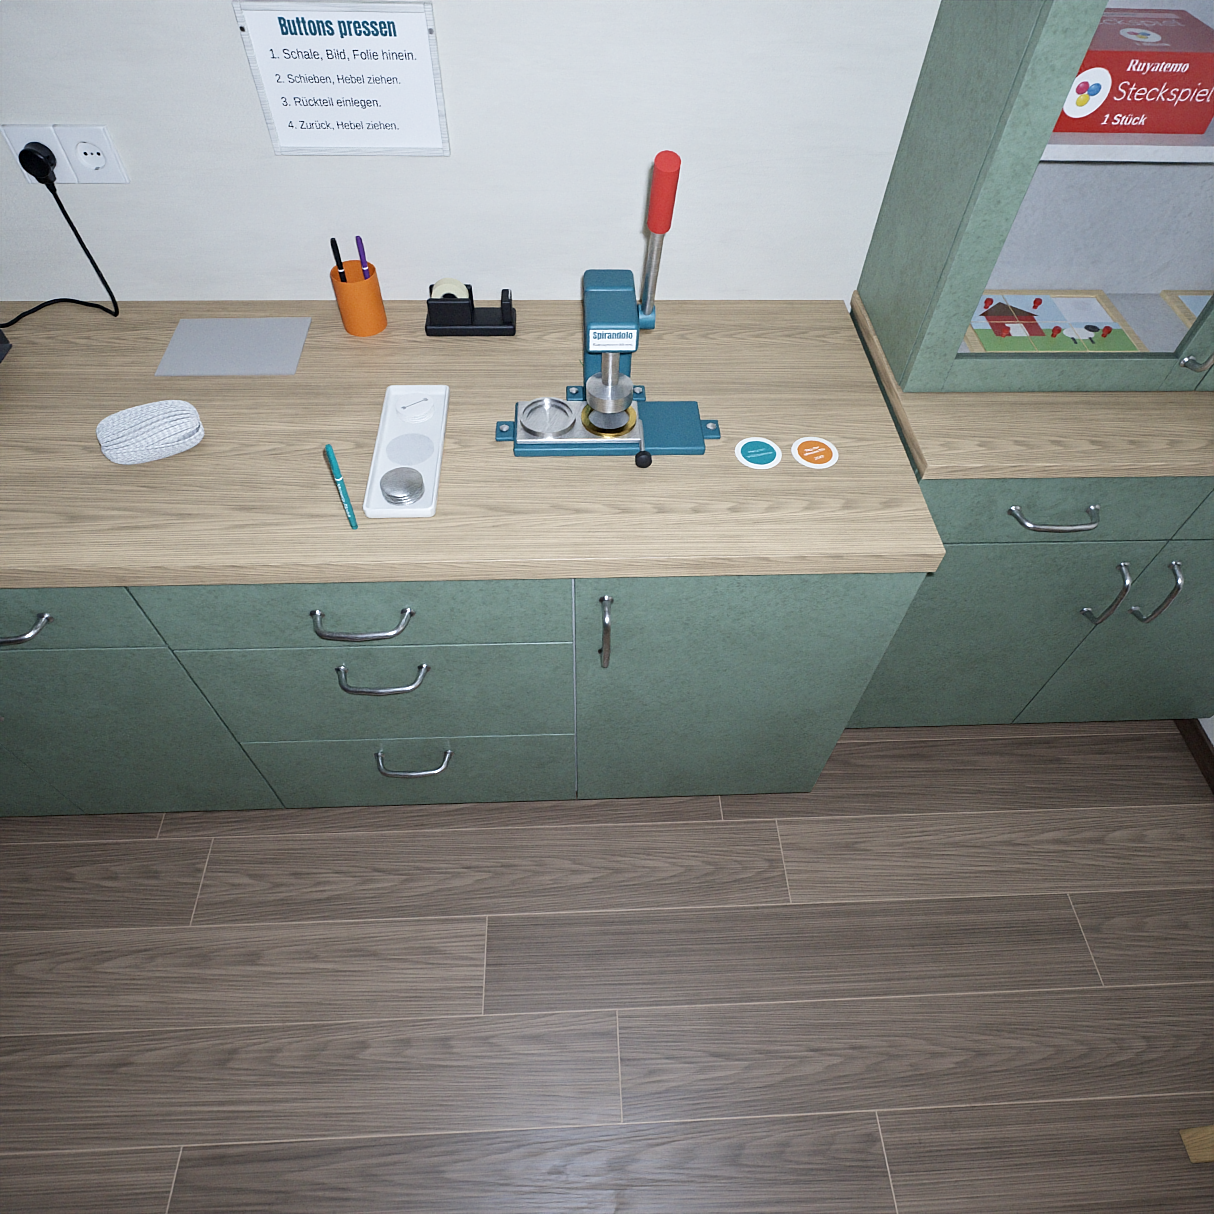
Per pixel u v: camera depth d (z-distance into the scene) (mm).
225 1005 1498
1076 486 1201
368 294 1273
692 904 1637
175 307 1361
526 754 1490
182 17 1055
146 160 1193
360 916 1604
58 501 1075
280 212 1263
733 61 1125
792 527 1082
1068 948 1603
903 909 1642
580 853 1696
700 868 1683
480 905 1624
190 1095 1408
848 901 1649
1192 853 1732
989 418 1205
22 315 1327
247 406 1206
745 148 1219
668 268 1369
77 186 1218
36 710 1291
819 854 1709
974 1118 1419
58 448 1138
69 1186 1324
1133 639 1546
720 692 1344
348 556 1029
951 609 1439
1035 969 1577
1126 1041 1502
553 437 1144
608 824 1737
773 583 1115
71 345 1288
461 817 1738
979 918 1635
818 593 1138
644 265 1363
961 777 1829
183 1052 1449
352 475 1120
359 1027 1482
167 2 1041
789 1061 1467
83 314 1341
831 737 1492
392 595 1098
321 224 1282
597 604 1135
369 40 1078
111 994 1504
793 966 1568
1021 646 1547
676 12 1076
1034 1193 1354
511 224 1296
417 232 1299
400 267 1345
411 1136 1381
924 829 1749
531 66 1119
